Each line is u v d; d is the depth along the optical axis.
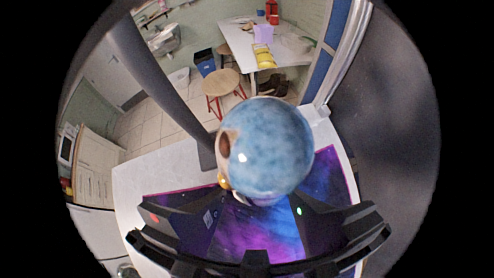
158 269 0.101
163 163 0.201
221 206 0.100
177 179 0.188
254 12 0.938
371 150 0.131
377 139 0.115
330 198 0.157
